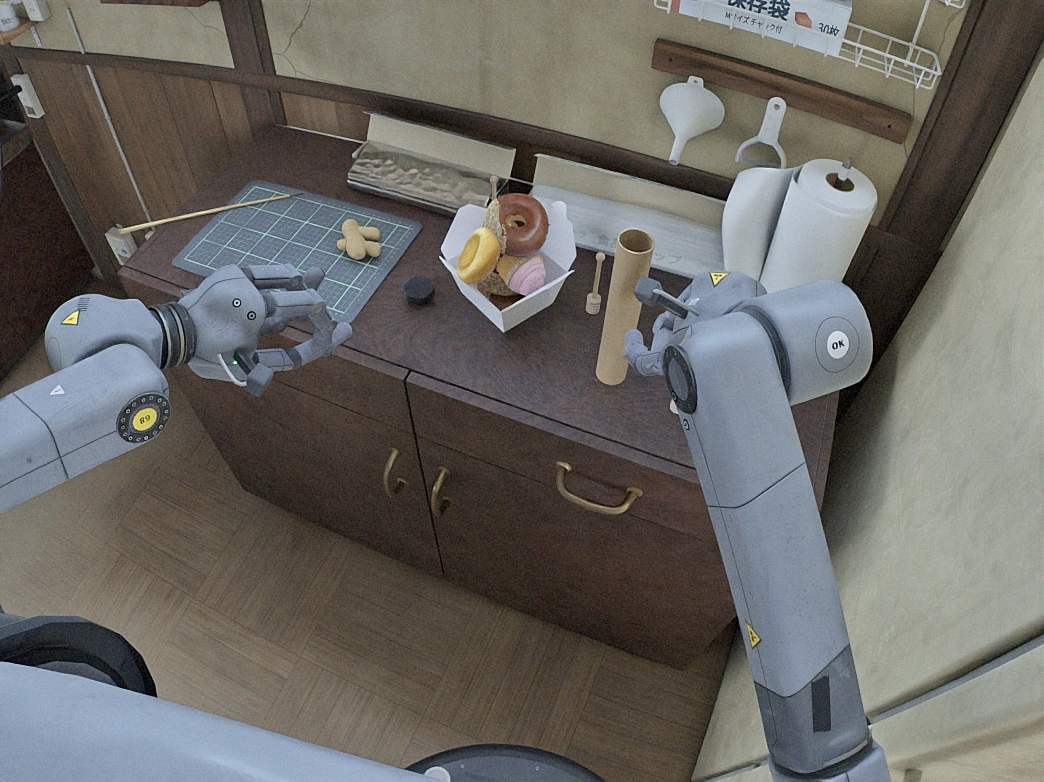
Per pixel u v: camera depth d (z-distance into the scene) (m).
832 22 0.706
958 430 0.676
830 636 0.410
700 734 1.399
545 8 0.928
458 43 1.028
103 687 0.090
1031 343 0.550
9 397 0.437
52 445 0.436
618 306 0.813
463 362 0.950
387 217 1.127
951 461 0.670
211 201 1.162
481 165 1.129
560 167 1.082
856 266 1.045
